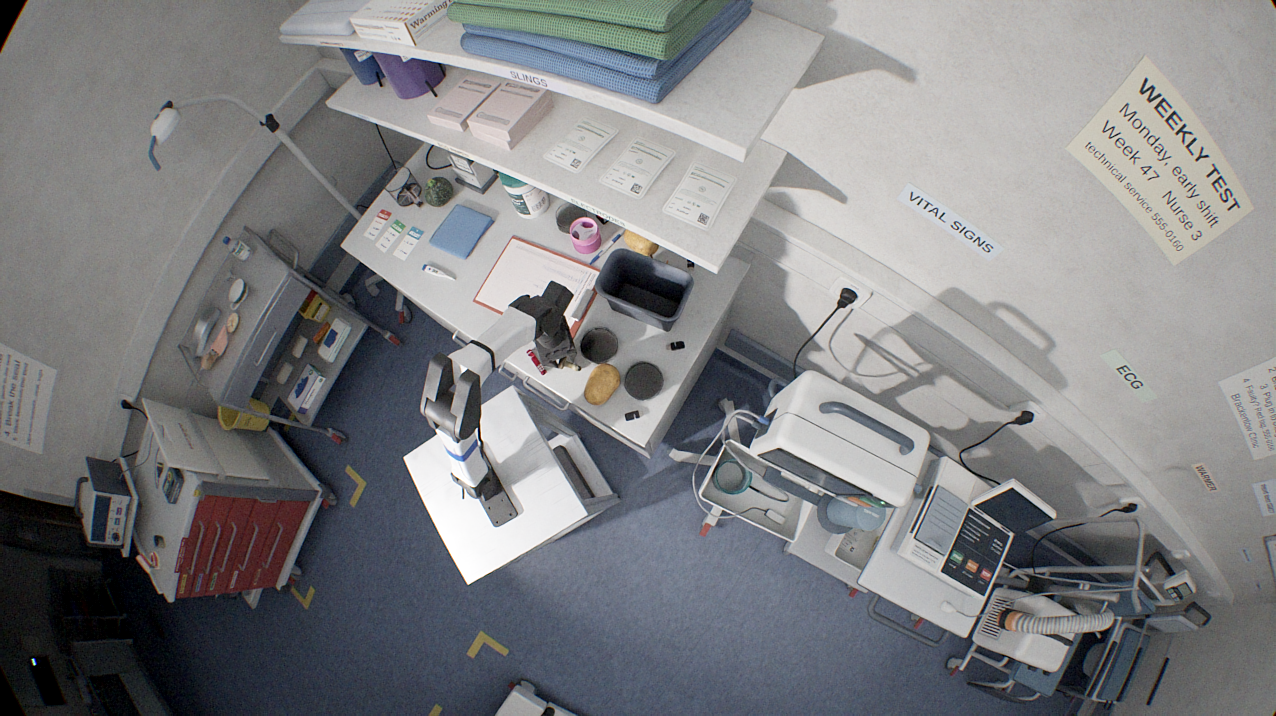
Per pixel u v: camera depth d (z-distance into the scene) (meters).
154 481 0.940
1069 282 0.538
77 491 0.539
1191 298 0.319
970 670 1.508
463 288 1.159
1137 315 0.449
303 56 1.135
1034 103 0.360
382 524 1.825
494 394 1.997
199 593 0.987
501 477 1.007
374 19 0.480
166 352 1.115
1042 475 1.106
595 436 1.934
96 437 0.762
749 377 1.983
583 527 1.823
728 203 0.713
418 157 1.314
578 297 1.135
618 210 0.714
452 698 1.578
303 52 1.123
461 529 0.972
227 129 1.004
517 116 0.723
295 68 1.138
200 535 0.960
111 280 0.731
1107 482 0.764
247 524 1.250
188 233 1.014
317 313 1.747
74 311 0.570
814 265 0.917
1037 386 0.770
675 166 0.738
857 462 0.624
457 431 0.667
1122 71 0.217
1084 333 0.587
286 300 1.290
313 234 1.724
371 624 1.675
